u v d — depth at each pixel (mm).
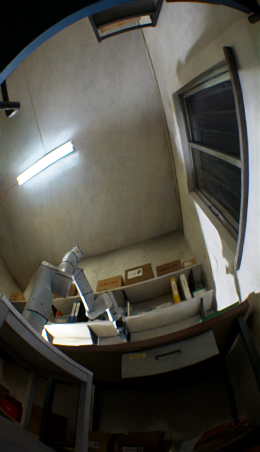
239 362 710
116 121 1878
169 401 809
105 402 901
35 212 2370
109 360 739
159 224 2528
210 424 520
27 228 2496
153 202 2371
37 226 2484
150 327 1399
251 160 475
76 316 1482
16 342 399
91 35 1303
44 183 2173
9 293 2760
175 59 820
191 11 361
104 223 2495
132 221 2493
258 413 289
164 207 2408
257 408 322
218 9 222
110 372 862
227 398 629
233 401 553
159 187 2275
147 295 1680
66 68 1492
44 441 246
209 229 1190
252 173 491
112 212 2420
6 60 136
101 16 625
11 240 2606
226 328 655
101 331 1425
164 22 659
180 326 1338
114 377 930
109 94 1718
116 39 1367
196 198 1482
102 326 1378
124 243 2661
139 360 617
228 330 673
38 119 1755
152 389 731
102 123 1879
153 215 2460
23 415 275
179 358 566
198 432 506
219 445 227
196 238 1669
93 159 2078
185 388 856
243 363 646
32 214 2383
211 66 491
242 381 612
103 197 2316
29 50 152
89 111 1798
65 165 2085
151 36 1028
